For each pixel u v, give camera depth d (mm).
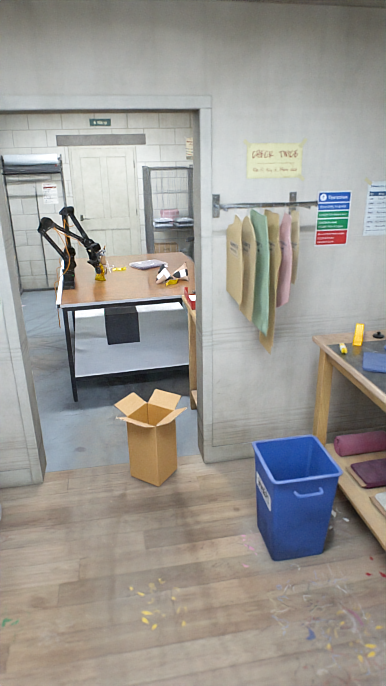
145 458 2752
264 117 2313
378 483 2417
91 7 2020
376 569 2191
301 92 2302
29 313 6025
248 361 2791
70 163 6590
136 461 2803
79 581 2159
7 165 6455
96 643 1875
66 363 4511
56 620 1973
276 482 2033
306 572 2185
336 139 2415
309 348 2834
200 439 3043
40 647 1860
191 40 2135
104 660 1809
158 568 2223
